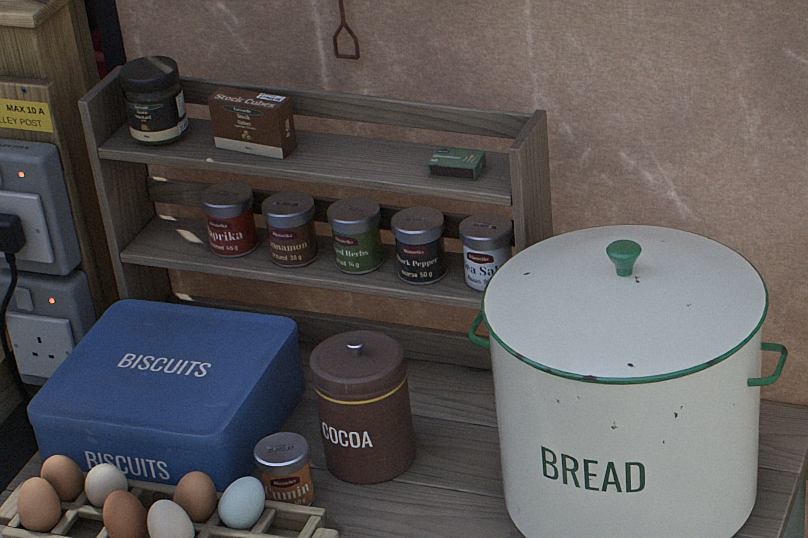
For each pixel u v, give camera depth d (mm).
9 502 1824
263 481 1848
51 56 1909
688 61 1867
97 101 1899
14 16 1851
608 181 1978
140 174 2013
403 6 1903
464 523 1859
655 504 1747
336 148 1911
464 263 1930
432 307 2139
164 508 1750
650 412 1677
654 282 1728
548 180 1905
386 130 2003
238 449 1874
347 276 1956
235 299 2200
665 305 1703
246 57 1985
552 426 1705
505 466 1816
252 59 1985
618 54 1881
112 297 2118
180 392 1885
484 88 1942
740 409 1748
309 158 1893
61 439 1865
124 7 1981
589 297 1710
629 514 1750
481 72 1931
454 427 1987
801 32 1818
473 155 1865
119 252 1995
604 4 1850
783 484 1914
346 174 1866
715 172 1940
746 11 1818
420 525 1855
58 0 1887
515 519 1840
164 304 2014
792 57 1837
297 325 2098
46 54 1899
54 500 1787
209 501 1797
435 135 1992
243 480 1787
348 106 1905
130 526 1761
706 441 1728
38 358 2060
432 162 1853
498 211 2035
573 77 1910
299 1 1927
